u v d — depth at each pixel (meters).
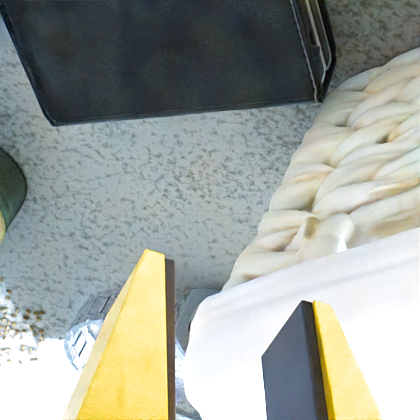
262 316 0.276
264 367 0.176
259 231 0.331
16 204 0.447
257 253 0.317
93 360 0.151
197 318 0.295
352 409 0.156
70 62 0.381
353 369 0.164
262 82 0.368
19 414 0.544
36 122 0.438
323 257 0.281
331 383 0.159
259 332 0.273
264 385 0.174
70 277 0.482
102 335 0.158
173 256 0.461
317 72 0.362
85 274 0.479
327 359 0.163
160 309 0.155
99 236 0.465
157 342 0.149
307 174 0.342
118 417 0.135
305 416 0.157
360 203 0.314
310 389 0.159
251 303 0.285
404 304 0.251
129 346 0.146
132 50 0.372
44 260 0.480
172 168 0.435
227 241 0.450
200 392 0.283
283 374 0.169
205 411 0.287
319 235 0.307
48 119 0.397
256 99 0.372
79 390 0.148
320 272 0.276
